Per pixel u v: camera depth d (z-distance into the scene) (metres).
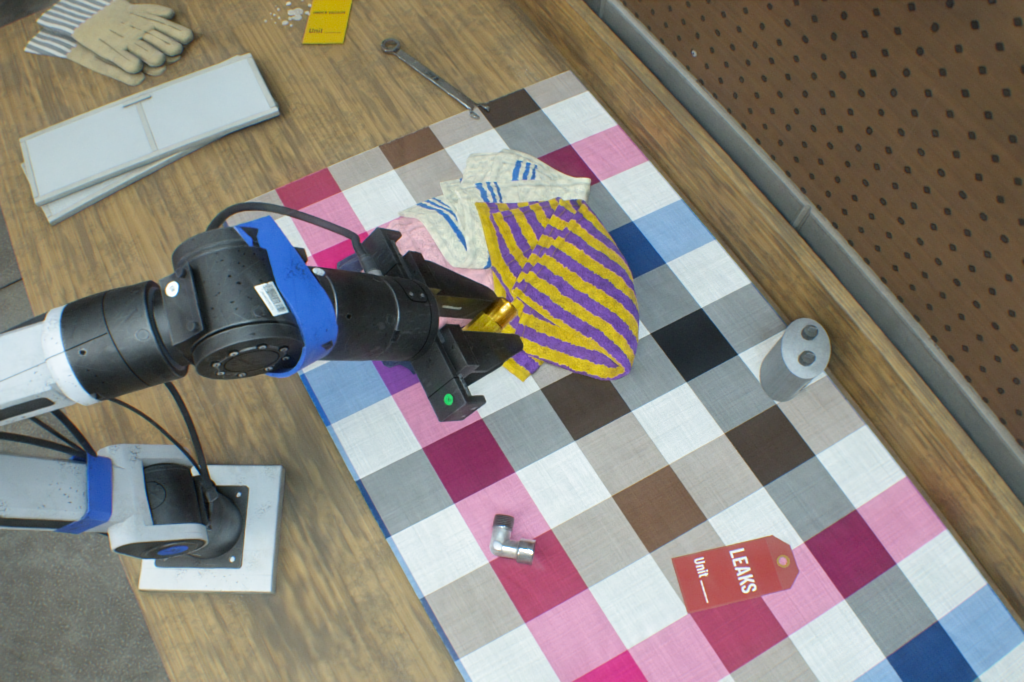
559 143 1.002
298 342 0.400
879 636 0.740
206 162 0.990
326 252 0.929
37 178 0.953
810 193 0.770
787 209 0.861
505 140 1.004
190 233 0.942
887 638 0.739
